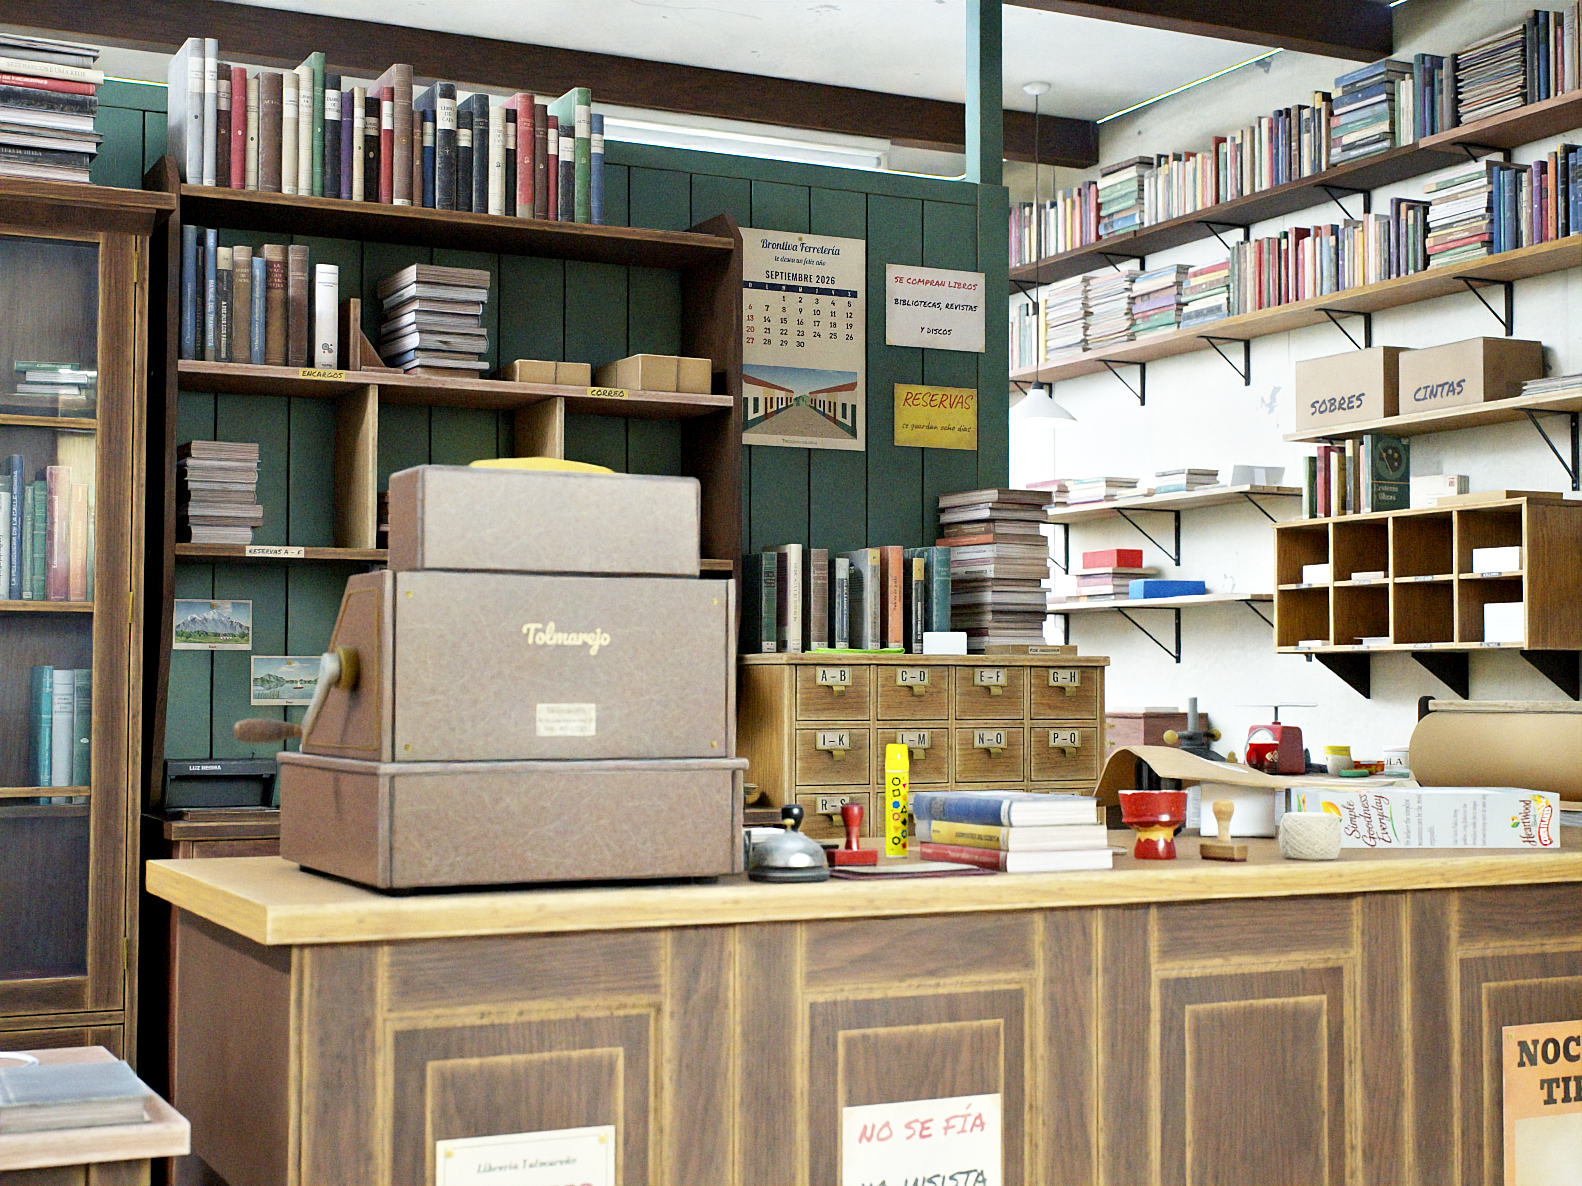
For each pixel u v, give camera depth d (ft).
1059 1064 8.230
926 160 28.420
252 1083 7.445
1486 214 19.786
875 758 14.106
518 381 13.731
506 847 7.310
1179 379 24.902
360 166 13.330
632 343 14.918
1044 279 26.972
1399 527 20.428
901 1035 7.945
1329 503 21.497
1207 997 8.551
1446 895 9.085
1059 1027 8.236
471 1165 7.221
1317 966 8.812
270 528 13.794
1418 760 11.256
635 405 14.243
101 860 12.084
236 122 13.007
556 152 13.908
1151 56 23.711
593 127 14.015
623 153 14.937
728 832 7.667
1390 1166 8.903
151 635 12.928
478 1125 7.240
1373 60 22.032
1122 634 25.787
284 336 13.162
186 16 21.709
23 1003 11.879
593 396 13.853
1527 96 19.280
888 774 8.892
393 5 22.005
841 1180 7.817
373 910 7.019
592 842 7.444
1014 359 26.818
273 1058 7.188
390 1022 7.132
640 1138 7.506
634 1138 7.491
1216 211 23.120
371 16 22.369
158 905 12.648
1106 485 24.977
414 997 7.158
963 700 14.408
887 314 15.780
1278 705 21.000
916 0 21.799
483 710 7.328
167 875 8.312
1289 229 22.141
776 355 15.377
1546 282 19.982
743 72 24.371
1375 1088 8.884
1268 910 8.683
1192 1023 8.507
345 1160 7.039
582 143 13.966
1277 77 23.464
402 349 13.674
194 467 12.874
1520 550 19.074
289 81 13.153
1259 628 23.535
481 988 7.258
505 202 13.764
